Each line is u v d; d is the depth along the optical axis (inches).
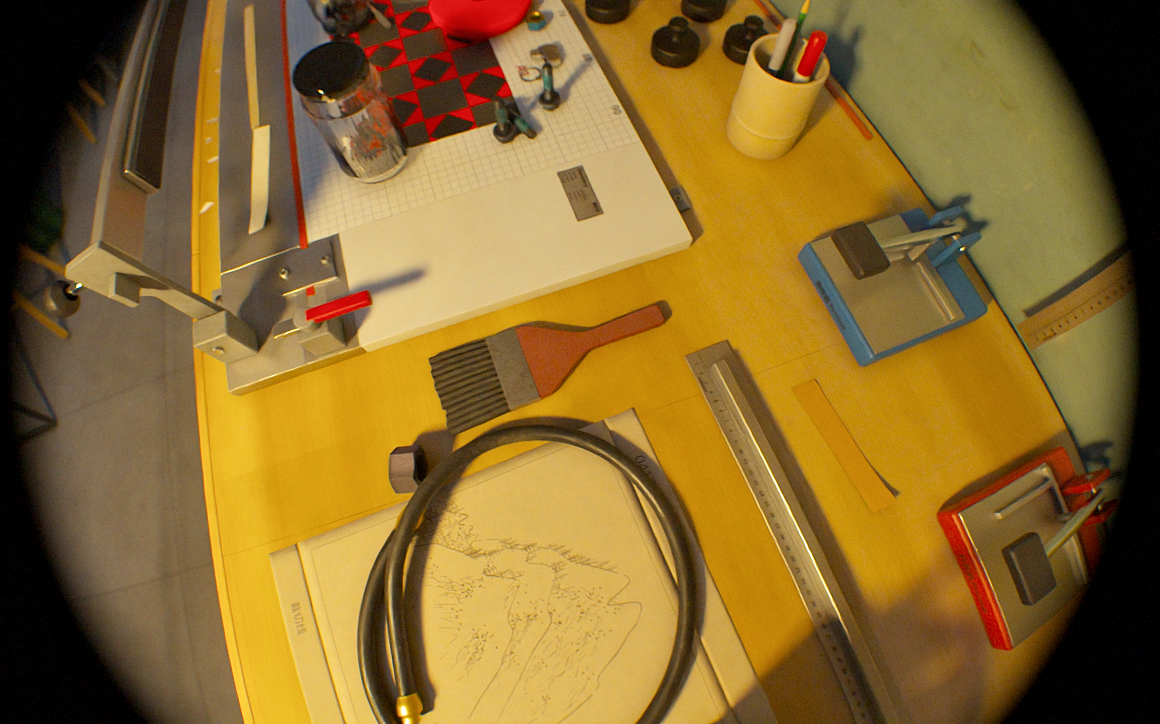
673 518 16.10
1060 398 17.53
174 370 55.21
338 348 18.33
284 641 15.43
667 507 16.23
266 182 21.46
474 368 18.33
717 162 21.95
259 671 15.06
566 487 17.09
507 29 24.12
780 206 21.03
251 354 18.30
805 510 16.45
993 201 18.15
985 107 16.93
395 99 22.96
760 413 17.71
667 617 15.53
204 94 25.04
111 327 57.65
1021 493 15.14
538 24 24.04
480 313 19.35
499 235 20.02
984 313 17.79
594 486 17.08
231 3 27.17
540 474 17.27
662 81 23.87
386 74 23.65
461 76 23.36
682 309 19.40
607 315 19.39
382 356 19.03
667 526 16.03
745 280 19.78
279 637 15.47
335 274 19.46
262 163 21.90
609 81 23.95
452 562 16.30
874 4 20.03
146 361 55.75
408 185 21.07
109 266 13.27
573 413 18.02
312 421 18.17
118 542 47.98
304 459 17.66
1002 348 18.43
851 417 17.67
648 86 23.76
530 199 20.61
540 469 17.33
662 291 19.70
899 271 18.28
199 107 24.66
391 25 25.10
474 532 16.63
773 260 20.08
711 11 24.77
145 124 15.18
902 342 17.24
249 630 15.54
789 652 14.99
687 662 14.61
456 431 17.54
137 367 55.50
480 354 18.50
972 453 17.01
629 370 18.56
